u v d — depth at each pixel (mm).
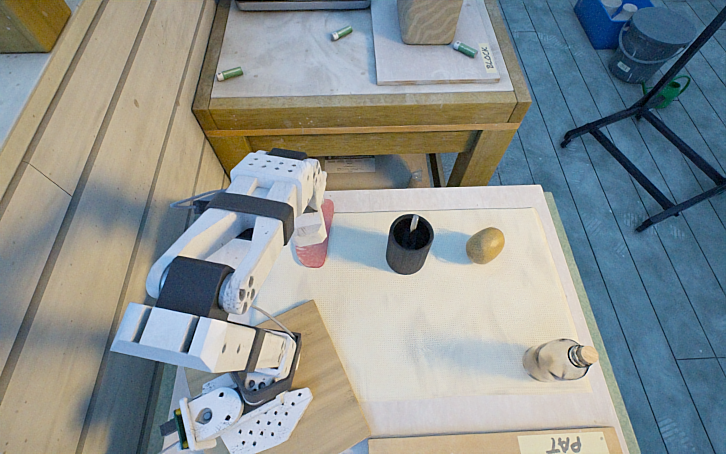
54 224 360
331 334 430
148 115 535
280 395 339
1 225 306
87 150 409
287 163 273
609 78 1893
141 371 497
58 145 368
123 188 471
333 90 698
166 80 591
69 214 383
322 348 413
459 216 509
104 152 437
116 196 456
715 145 1684
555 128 1724
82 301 394
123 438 454
